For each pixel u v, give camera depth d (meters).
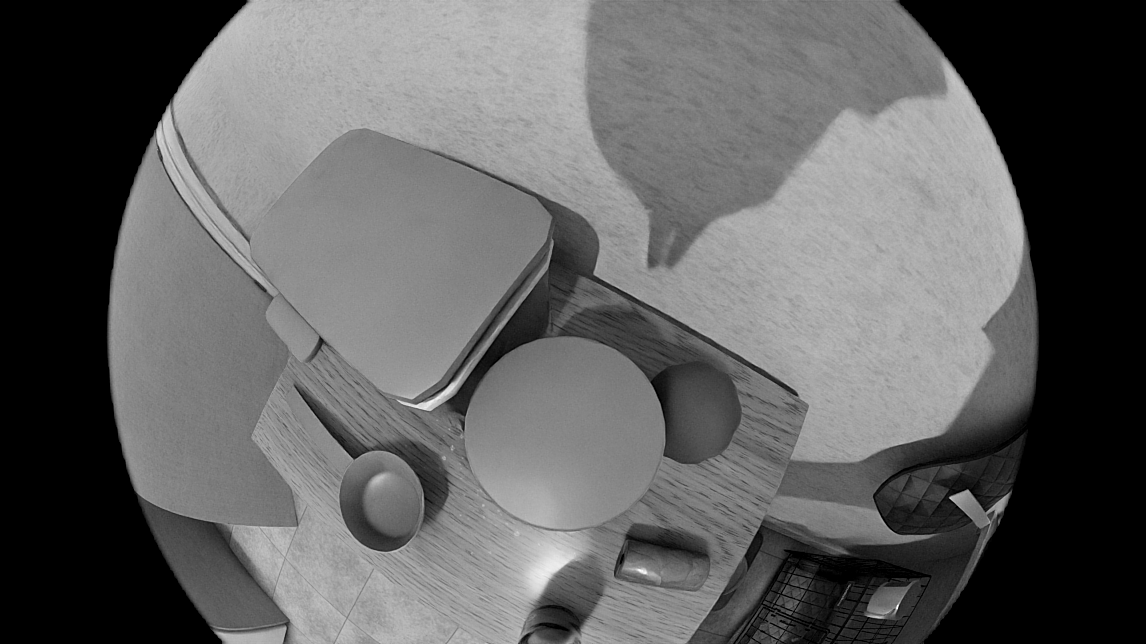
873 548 0.695
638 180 0.233
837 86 0.105
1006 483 0.076
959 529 0.295
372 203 0.188
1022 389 0.082
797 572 0.906
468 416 0.172
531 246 0.179
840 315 0.220
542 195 0.299
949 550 0.390
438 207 0.186
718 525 0.261
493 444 0.168
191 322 0.599
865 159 0.125
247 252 0.858
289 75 0.280
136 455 0.214
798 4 0.080
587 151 0.233
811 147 0.142
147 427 0.318
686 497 0.269
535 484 0.163
